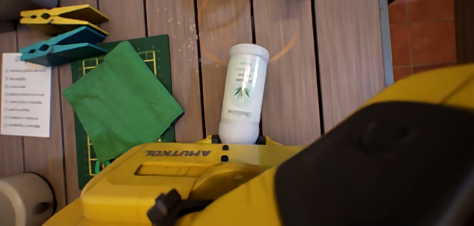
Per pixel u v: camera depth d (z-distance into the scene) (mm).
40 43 214
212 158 113
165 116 207
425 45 819
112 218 75
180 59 220
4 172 259
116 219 75
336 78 195
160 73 221
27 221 214
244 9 209
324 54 196
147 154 117
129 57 210
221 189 80
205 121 216
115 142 222
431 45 815
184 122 220
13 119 256
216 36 214
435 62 813
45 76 248
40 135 249
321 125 203
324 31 196
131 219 75
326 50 196
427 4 818
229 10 212
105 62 217
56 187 246
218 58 214
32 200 221
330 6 196
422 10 820
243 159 112
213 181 79
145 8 233
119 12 233
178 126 221
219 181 79
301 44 200
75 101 233
